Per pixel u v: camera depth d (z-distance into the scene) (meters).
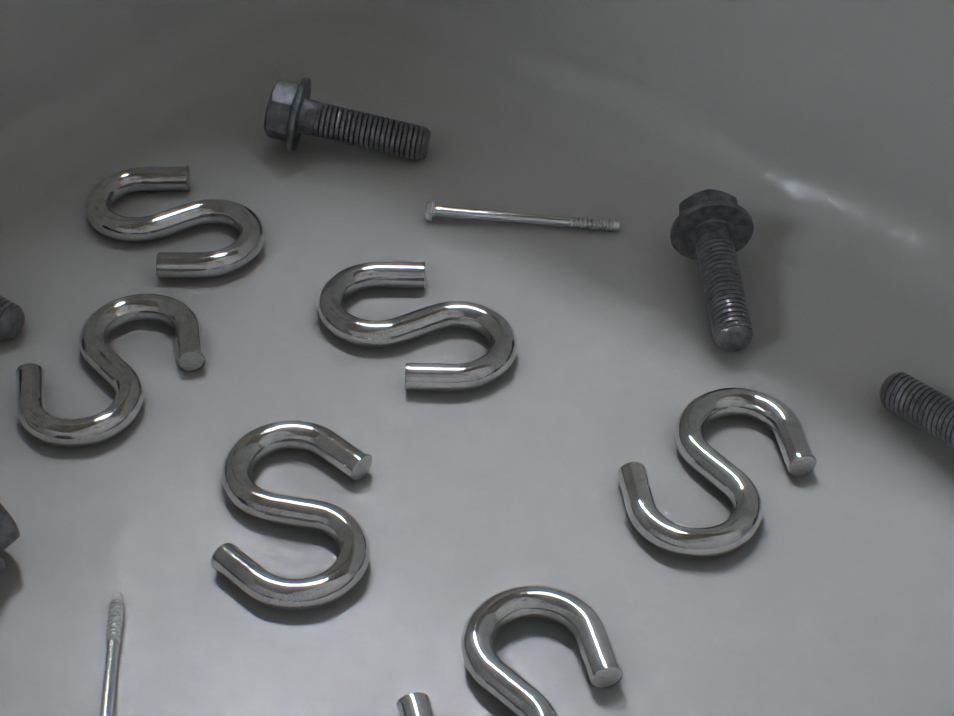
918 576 0.423
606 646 0.394
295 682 0.396
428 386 0.469
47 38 0.541
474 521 0.436
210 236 0.526
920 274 0.508
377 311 0.500
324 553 0.427
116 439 0.457
